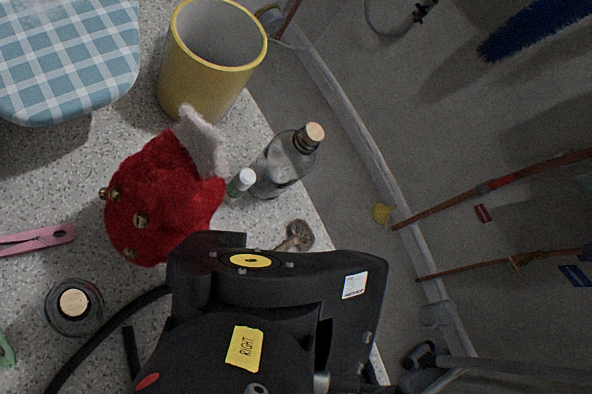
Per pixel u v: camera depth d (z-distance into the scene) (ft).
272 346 0.392
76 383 1.013
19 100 0.932
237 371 0.338
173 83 1.114
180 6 1.020
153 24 1.387
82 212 1.159
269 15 3.837
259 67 4.947
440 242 3.734
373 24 3.660
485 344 3.431
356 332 0.552
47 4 1.030
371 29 3.566
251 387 0.302
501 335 3.244
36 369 1.020
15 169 1.191
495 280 3.162
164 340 0.473
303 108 4.788
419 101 3.473
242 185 1.043
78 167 1.201
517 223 2.835
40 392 1.001
